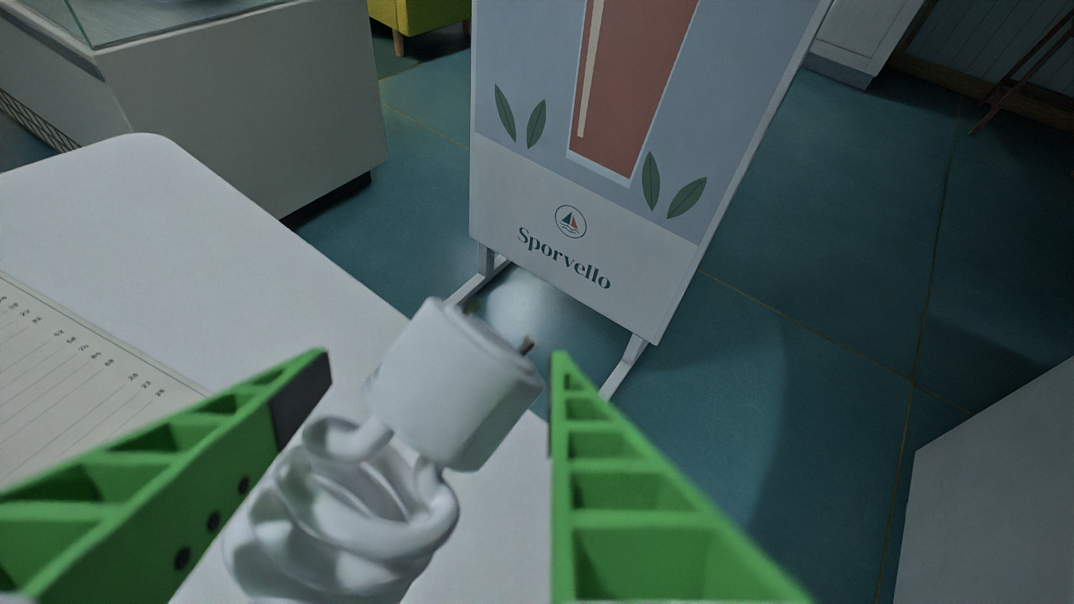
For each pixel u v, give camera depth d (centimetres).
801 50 66.9
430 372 13.1
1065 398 84.3
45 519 8.3
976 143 257.0
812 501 117.0
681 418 126.6
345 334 41.5
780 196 199.3
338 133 142.9
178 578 9.4
